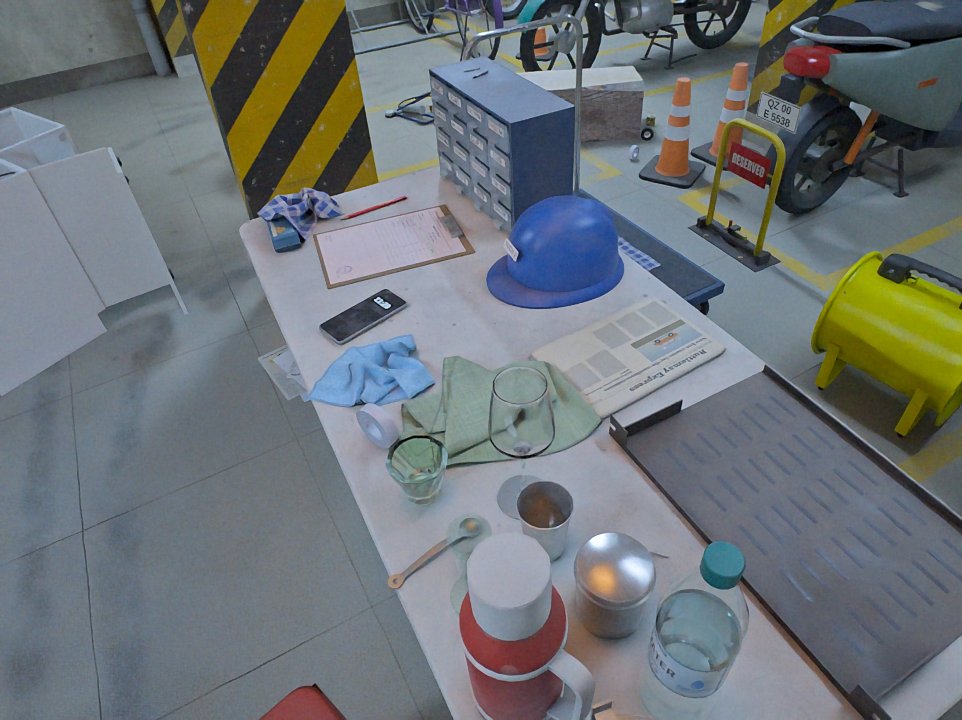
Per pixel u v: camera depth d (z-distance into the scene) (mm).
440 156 1615
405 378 1054
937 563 778
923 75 2331
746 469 903
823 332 1884
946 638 709
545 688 595
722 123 3115
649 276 1266
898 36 2215
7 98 4537
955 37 2403
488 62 1500
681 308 1186
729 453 926
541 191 1354
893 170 2834
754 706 674
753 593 766
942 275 1669
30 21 4347
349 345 1162
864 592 757
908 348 1701
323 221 1505
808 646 715
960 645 705
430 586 802
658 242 2384
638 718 525
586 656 726
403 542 851
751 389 1018
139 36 4711
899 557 787
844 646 712
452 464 936
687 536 833
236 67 1827
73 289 2290
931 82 2376
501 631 527
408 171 3322
